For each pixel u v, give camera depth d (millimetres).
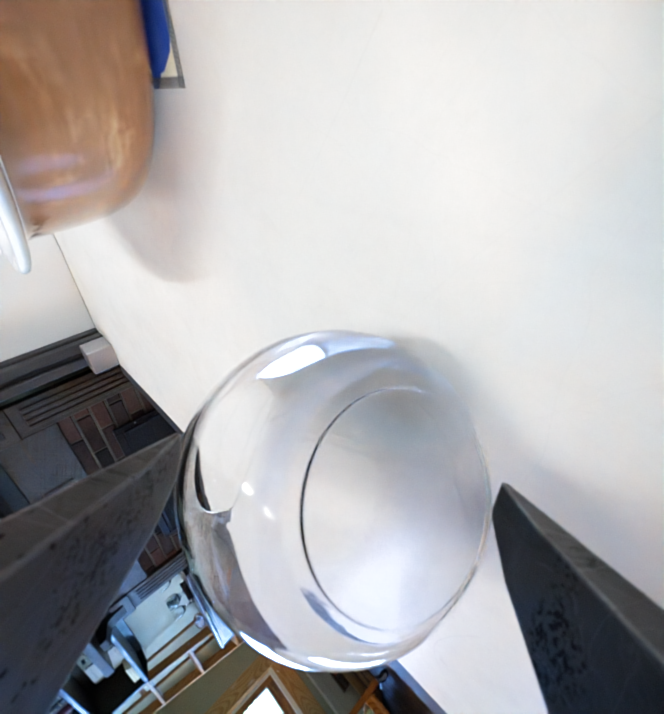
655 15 60
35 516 62
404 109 97
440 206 100
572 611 68
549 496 113
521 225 88
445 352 119
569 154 76
